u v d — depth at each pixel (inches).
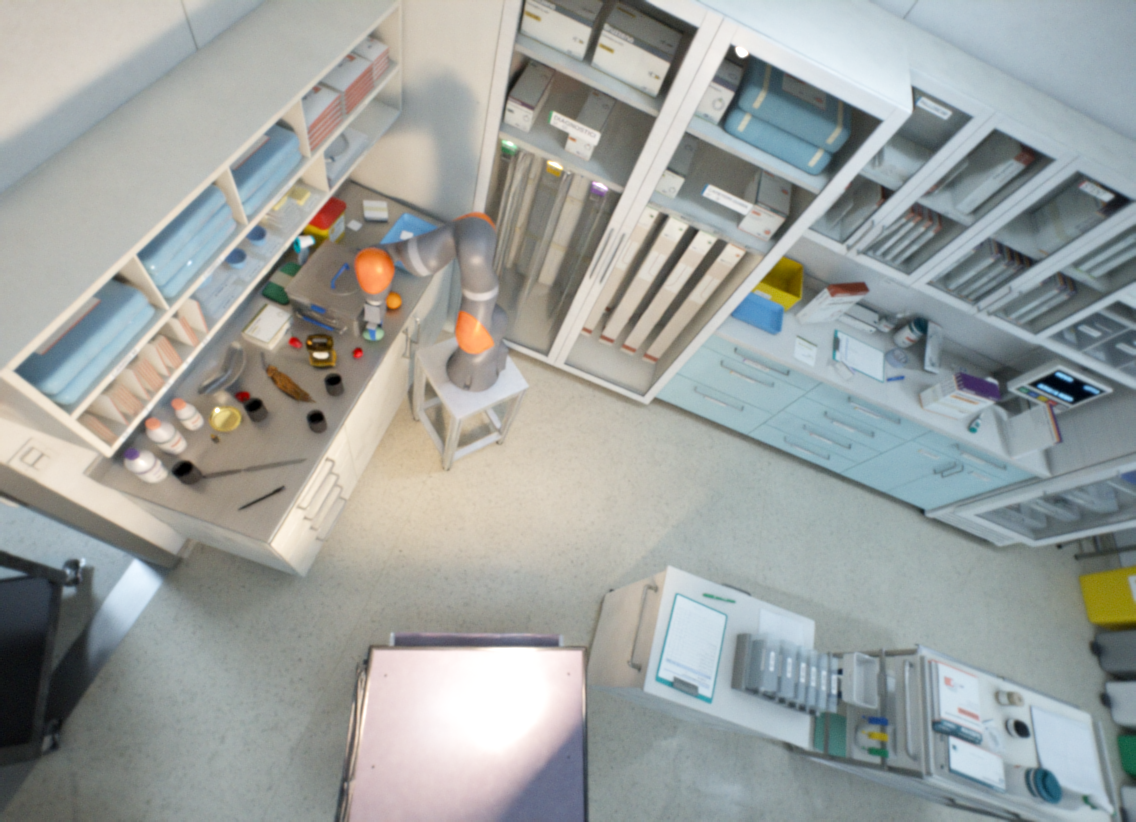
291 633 94.33
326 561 100.96
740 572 124.13
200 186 48.03
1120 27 72.23
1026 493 120.36
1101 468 107.66
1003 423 119.06
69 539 91.40
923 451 122.63
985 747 83.23
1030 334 98.86
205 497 68.50
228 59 55.59
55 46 42.04
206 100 52.39
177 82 52.38
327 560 101.08
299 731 88.59
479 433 121.29
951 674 84.54
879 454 128.73
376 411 96.59
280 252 65.35
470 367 89.48
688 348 111.04
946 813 112.63
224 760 84.37
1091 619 146.66
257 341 78.46
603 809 95.71
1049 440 108.33
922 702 83.46
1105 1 70.57
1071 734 88.12
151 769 81.57
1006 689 88.94
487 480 116.89
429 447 116.53
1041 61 77.51
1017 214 81.88
